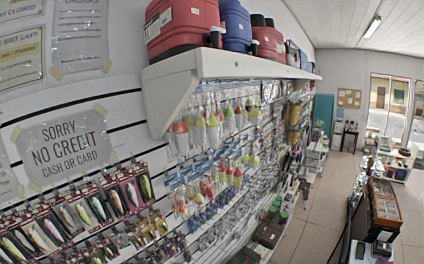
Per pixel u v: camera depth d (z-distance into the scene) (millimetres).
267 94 1169
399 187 1947
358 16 1367
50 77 284
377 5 873
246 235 1476
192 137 631
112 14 373
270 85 1175
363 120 3707
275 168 1637
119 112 449
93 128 392
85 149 379
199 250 844
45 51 254
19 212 191
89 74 372
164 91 399
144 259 564
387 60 2613
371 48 2731
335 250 1011
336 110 4342
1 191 166
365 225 1087
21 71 210
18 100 211
